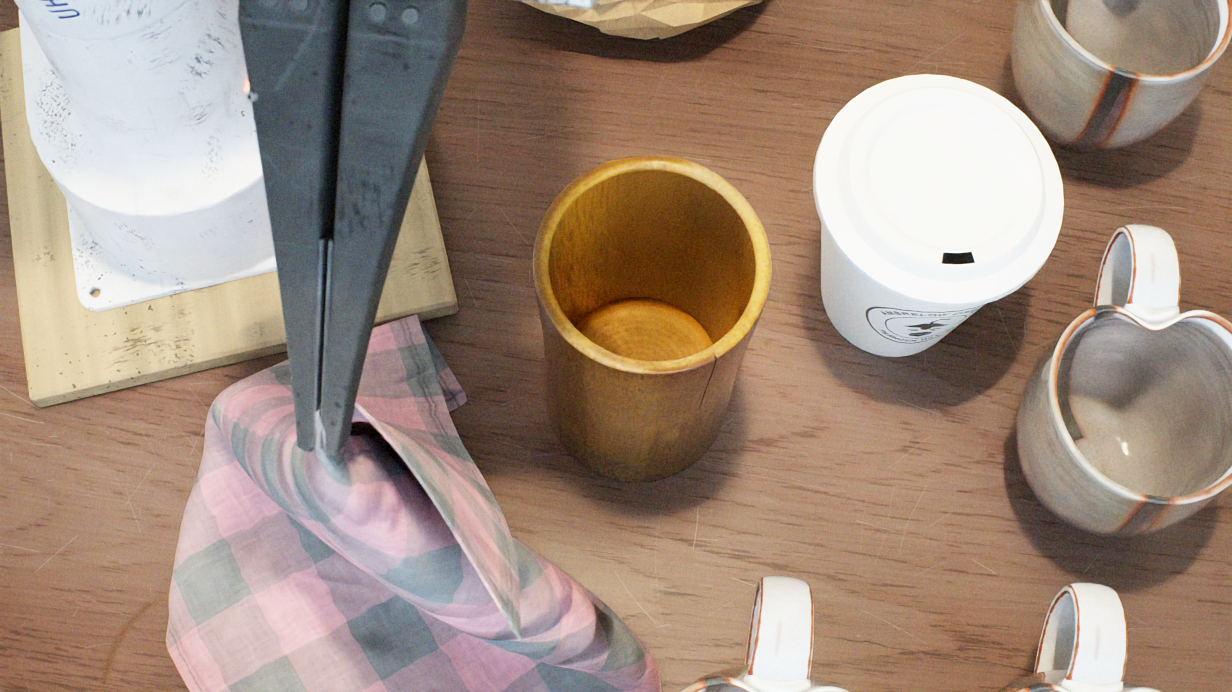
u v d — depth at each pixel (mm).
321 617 635
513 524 668
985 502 678
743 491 676
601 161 722
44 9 507
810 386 692
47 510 661
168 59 550
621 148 725
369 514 458
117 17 514
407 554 482
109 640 645
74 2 500
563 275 594
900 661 655
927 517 675
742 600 661
